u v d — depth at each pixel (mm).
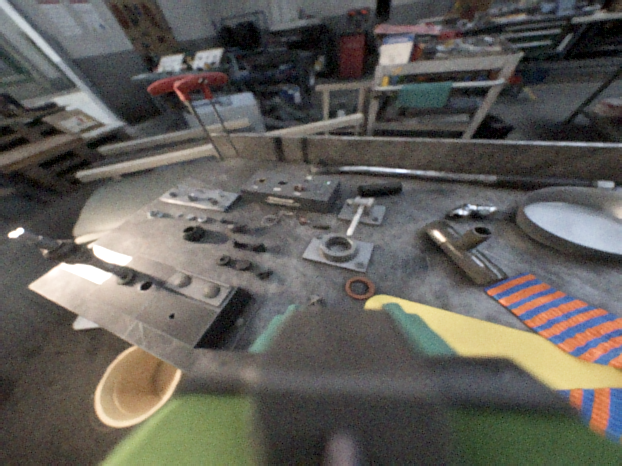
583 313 210
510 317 219
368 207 321
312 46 5064
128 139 2681
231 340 235
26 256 1643
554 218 300
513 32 2325
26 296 1355
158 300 234
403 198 375
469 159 374
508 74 1043
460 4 2676
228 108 1413
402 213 348
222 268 311
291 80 3895
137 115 4167
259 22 4998
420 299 244
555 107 2406
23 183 2524
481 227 231
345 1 4243
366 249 295
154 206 455
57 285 326
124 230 406
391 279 266
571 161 325
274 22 4905
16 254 1676
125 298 241
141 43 3870
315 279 279
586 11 2377
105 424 836
